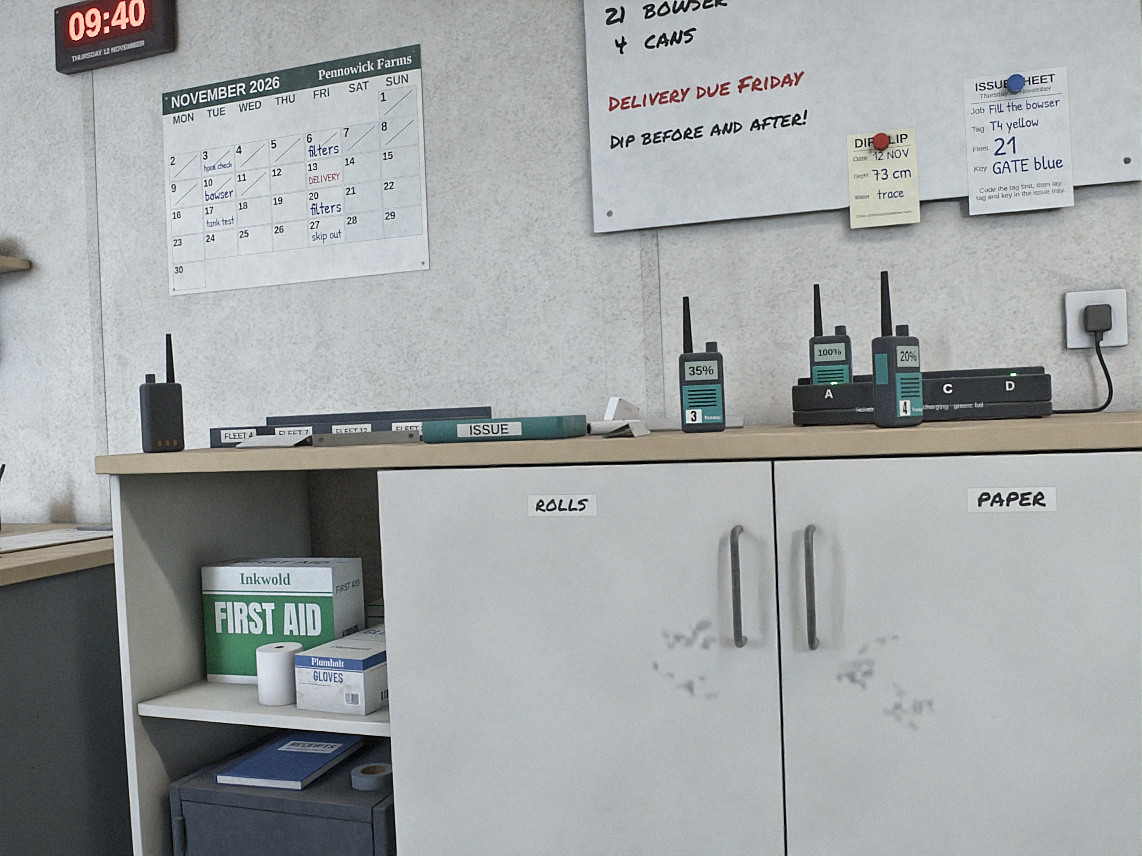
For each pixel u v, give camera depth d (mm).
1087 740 1073
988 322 1576
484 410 1709
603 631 1253
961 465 1108
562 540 1267
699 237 1725
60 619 1615
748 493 1188
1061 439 1073
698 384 1338
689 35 1694
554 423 1329
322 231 1970
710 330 1724
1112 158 1486
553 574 1272
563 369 1814
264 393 2028
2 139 2247
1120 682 1060
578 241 1798
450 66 1871
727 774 1206
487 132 1850
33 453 2240
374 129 1925
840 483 1152
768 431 1262
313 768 1554
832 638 1160
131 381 2140
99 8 2099
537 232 1823
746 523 1190
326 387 1979
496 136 1844
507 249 1843
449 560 1320
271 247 2010
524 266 1833
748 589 1191
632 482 1235
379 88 1919
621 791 1251
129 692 1530
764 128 1657
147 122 2107
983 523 1102
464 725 1320
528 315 1834
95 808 1664
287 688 1505
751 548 1189
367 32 1927
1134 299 1506
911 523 1128
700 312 1729
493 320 1857
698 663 1214
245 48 2020
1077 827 1078
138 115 2115
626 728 1246
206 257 2064
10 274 2248
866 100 1602
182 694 1584
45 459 2229
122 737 1729
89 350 2177
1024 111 1524
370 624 1754
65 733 1613
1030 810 1094
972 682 1111
